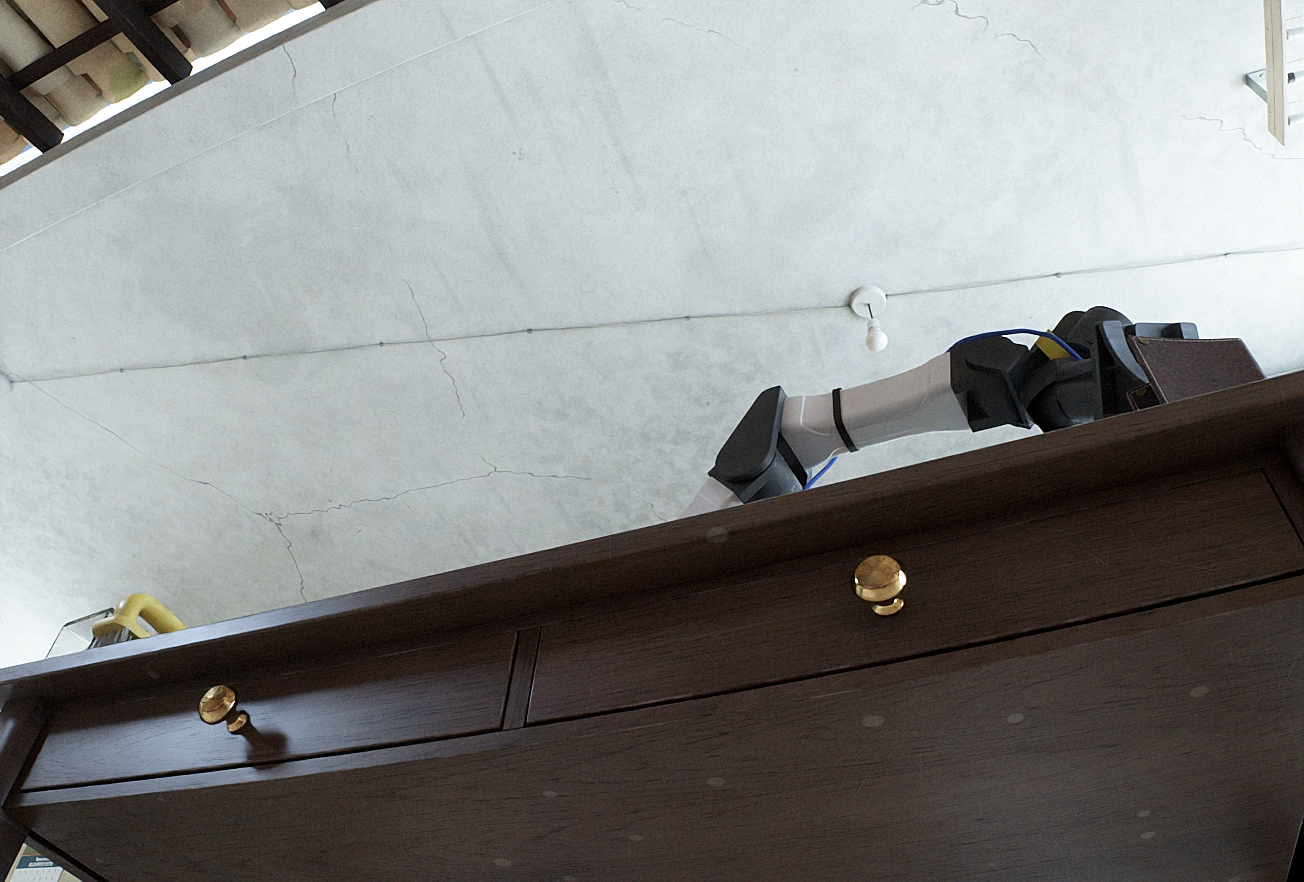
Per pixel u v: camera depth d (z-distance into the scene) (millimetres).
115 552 3724
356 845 727
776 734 585
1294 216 2491
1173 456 565
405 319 2906
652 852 701
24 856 3541
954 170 2492
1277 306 2687
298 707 708
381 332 2943
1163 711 556
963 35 2253
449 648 696
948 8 2213
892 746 589
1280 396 533
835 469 3215
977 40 2258
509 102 2438
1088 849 677
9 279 2865
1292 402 532
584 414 3117
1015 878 711
